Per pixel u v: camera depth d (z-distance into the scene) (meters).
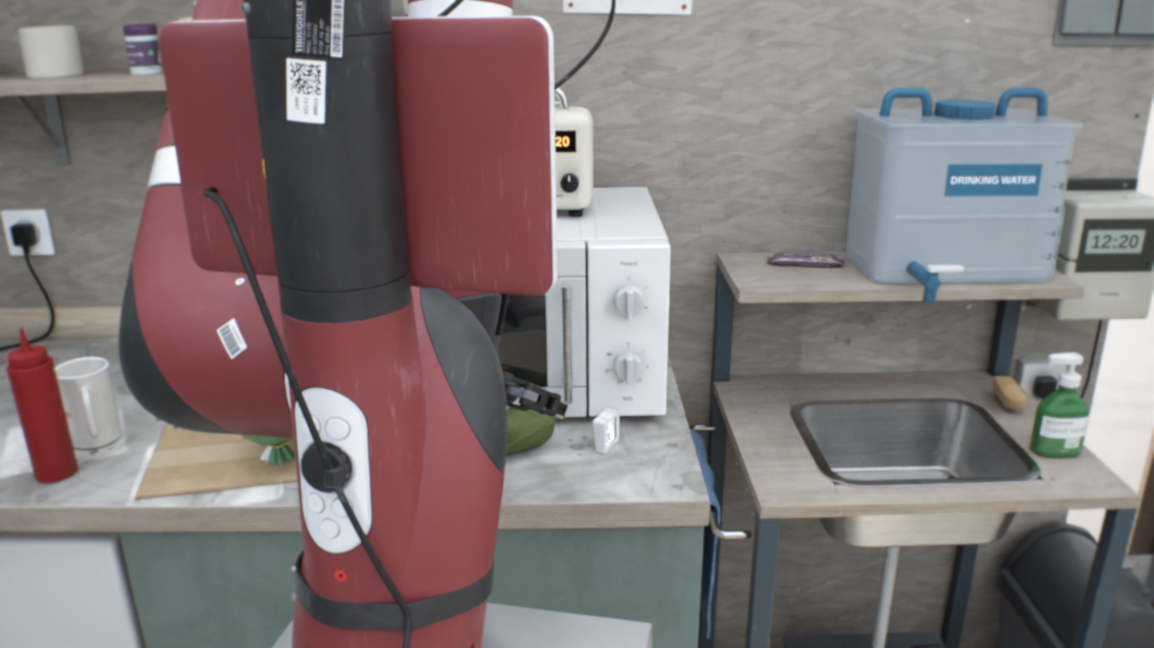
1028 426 1.491
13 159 1.558
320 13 0.466
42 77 1.370
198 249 0.601
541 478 1.169
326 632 0.587
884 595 1.556
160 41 0.557
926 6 1.480
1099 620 1.359
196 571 1.173
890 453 1.596
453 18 0.504
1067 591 1.645
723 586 1.883
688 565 1.174
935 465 1.600
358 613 0.576
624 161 1.569
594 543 1.161
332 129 0.488
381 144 0.508
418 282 0.565
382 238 0.522
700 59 1.509
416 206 0.544
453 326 0.629
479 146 0.520
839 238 1.620
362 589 0.573
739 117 1.543
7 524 1.122
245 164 0.565
